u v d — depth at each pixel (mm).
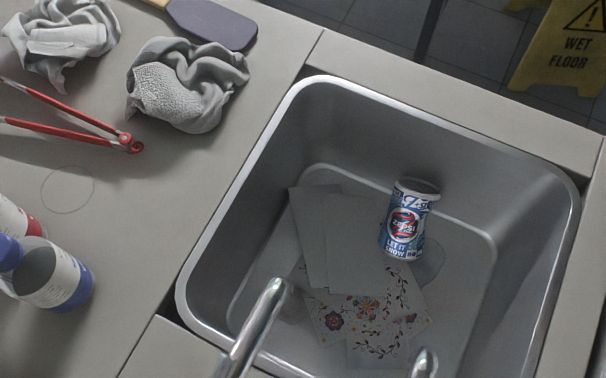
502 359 625
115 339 573
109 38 725
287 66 719
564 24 1550
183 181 650
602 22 1532
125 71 717
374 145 788
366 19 1890
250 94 701
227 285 757
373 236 835
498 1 1921
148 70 653
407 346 769
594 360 588
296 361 774
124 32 745
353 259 805
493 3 1917
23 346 571
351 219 842
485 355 687
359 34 1863
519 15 1894
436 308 805
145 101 644
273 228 857
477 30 1867
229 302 803
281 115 685
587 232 620
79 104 696
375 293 784
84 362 564
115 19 732
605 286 594
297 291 816
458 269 829
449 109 690
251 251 804
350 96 713
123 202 639
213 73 698
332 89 717
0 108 694
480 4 1915
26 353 568
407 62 721
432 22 1608
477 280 822
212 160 661
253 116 687
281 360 775
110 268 606
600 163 657
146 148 669
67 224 628
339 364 772
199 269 623
